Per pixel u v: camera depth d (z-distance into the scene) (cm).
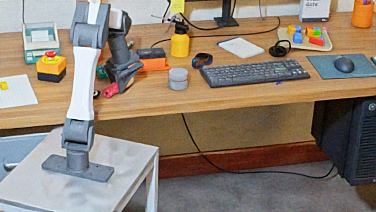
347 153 288.5
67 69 266.8
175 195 333.4
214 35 296.9
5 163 244.1
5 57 273.3
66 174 217.5
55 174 217.4
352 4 328.8
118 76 244.8
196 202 329.5
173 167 342.7
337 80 267.7
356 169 286.3
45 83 256.9
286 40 278.6
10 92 250.1
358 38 301.2
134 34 295.7
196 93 254.9
